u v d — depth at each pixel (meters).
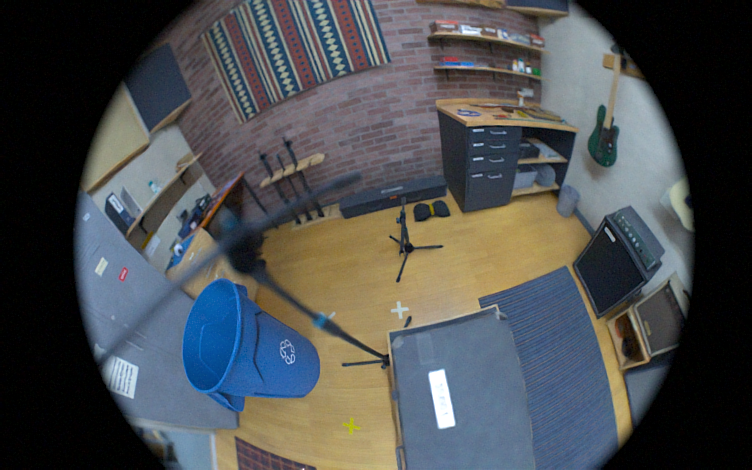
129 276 0.378
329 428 0.823
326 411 0.911
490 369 0.446
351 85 1.232
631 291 0.414
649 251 0.291
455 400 0.416
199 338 0.683
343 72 1.103
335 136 1.599
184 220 1.217
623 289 0.488
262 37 0.635
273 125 1.379
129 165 0.439
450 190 1.913
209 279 1.072
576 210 1.301
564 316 0.882
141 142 0.483
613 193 0.729
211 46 0.474
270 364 0.692
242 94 1.010
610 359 0.486
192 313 0.686
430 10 0.645
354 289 1.485
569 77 0.628
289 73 1.002
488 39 0.730
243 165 1.607
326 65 1.026
